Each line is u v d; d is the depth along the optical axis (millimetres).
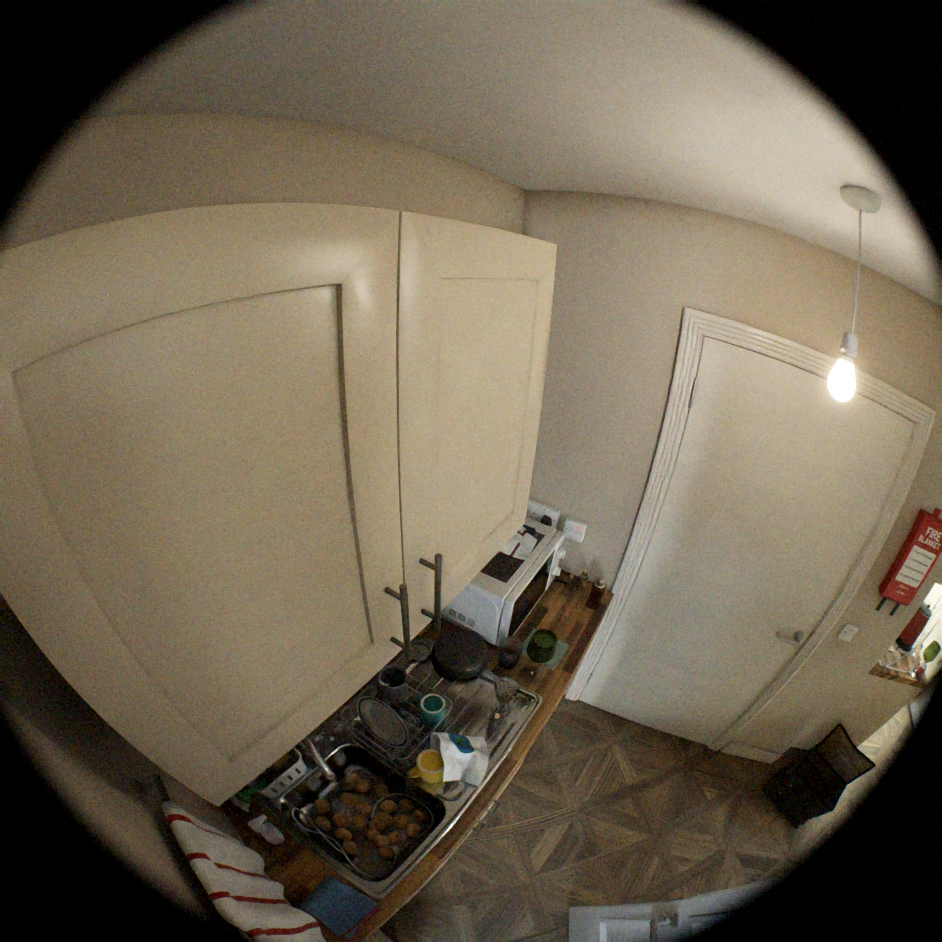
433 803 880
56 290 142
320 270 343
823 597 1037
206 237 233
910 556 707
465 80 374
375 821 801
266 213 268
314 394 400
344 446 461
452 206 916
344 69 314
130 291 197
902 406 662
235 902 235
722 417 1123
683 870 925
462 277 536
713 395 1117
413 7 185
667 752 1612
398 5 179
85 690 205
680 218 943
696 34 149
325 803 853
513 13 193
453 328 570
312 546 461
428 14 200
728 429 1124
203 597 337
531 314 773
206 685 352
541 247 709
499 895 977
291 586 446
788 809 976
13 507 147
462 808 809
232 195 463
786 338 885
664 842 1111
